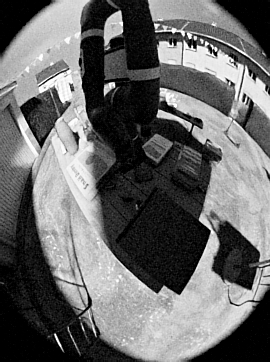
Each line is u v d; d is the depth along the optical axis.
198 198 0.446
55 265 0.740
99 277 0.752
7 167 0.877
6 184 0.809
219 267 0.593
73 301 0.492
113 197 0.497
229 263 0.517
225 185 1.195
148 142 0.652
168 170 0.560
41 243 0.875
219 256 0.677
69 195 1.354
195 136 1.917
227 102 2.499
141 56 0.159
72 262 0.818
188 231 0.169
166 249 0.157
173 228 0.178
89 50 0.152
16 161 1.235
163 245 0.162
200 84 3.092
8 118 0.711
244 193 1.015
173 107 1.506
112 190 0.519
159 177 0.539
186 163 0.467
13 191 1.040
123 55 0.256
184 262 0.136
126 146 0.301
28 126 1.595
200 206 0.421
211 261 0.683
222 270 0.538
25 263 0.542
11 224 0.730
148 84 0.225
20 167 1.393
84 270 0.782
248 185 1.067
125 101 0.308
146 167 0.583
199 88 3.265
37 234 0.943
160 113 2.562
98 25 0.098
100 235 0.395
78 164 0.562
